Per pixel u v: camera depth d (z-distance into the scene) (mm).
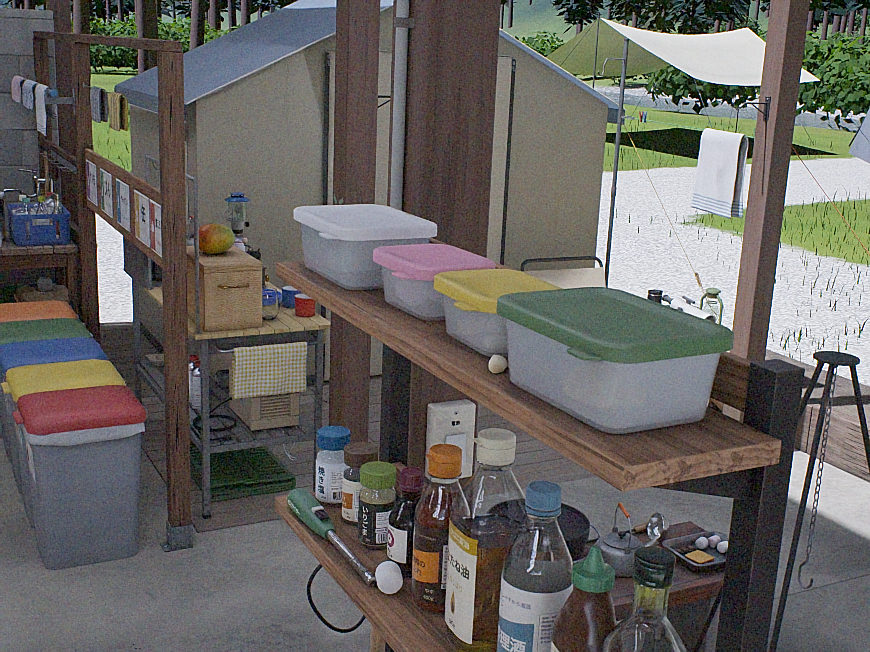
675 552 2940
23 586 3613
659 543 3058
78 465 3656
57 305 4999
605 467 785
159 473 4574
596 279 6198
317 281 1303
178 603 3549
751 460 821
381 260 1177
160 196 3635
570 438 822
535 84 5965
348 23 3689
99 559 3790
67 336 4548
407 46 1553
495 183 5985
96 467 3687
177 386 3761
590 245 6407
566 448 828
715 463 805
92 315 5245
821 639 3500
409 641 1145
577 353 804
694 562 2909
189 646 3303
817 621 3611
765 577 885
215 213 5322
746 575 881
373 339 5877
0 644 3270
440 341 1065
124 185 4265
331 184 5544
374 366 5924
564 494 4550
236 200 4879
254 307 4041
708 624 2612
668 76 34502
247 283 4003
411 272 1119
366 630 3436
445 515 1173
